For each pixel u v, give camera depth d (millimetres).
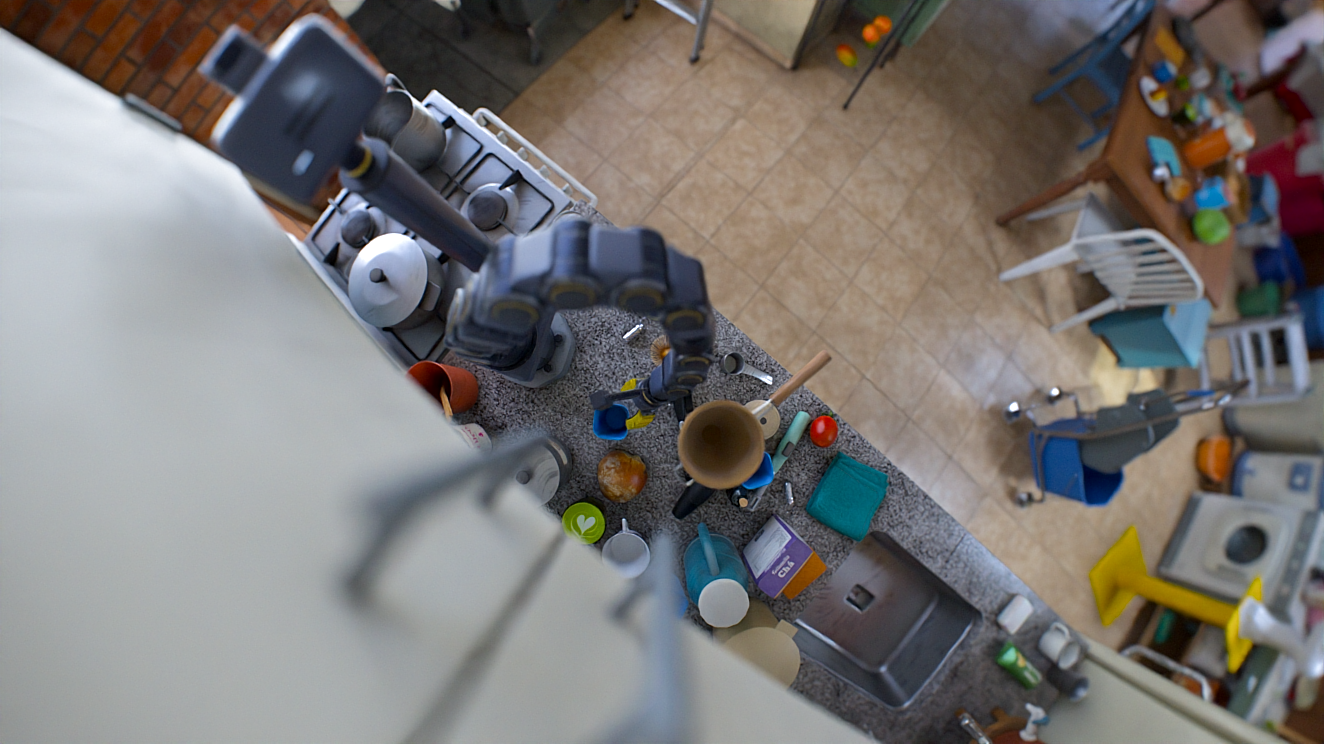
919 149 1930
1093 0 2229
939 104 1973
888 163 1908
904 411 1789
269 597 70
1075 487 1426
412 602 105
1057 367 1864
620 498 793
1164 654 1607
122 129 131
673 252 365
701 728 144
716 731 148
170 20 589
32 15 304
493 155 920
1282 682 863
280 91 174
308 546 91
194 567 59
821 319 1807
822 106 1918
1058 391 1760
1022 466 1799
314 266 806
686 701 87
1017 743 648
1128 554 1777
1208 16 2452
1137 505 1823
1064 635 811
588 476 839
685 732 76
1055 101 2051
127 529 50
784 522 803
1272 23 2525
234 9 716
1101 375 1880
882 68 1970
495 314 338
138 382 74
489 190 887
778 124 1891
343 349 196
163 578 51
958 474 1775
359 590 89
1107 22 2212
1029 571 1748
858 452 875
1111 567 1763
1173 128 1205
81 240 77
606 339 868
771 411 800
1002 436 1807
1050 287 1906
